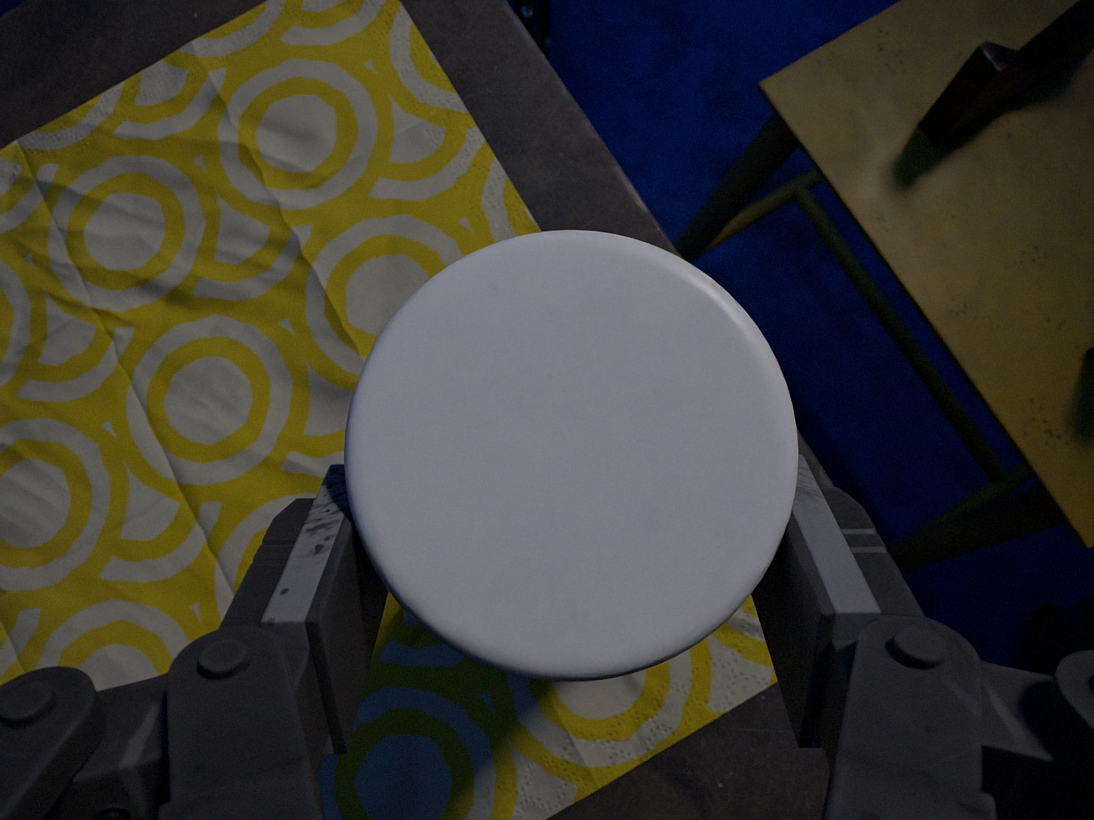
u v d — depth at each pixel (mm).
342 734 103
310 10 330
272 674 86
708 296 111
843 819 64
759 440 108
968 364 574
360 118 321
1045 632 898
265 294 312
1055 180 591
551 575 106
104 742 84
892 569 105
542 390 110
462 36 326
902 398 1089
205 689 84
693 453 108
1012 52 549
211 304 313
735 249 1133
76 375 311
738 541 106
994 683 88
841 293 1116
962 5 617
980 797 65
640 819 277
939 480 1070
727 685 281
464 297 113
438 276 114
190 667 87
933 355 1096
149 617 295
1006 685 87
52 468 306
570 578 106
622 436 109
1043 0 614
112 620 296
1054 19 611
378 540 108
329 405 303
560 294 112
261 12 331
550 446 109
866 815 64
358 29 328
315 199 317
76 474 305
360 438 111
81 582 298
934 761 74
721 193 778
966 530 700
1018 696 86
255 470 301
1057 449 561
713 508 107
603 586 106
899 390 1091
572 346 111
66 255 318
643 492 107
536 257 113
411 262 311
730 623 284
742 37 1183
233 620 100
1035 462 561
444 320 112
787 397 109
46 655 295
